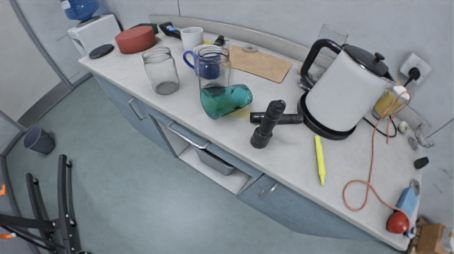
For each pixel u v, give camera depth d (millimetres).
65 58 1501
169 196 1127
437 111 241
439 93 204
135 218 1034
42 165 1251
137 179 1197
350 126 315
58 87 1641
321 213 403
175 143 1016
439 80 183
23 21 708
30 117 1479
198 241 952
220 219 1033
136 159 1287
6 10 439
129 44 556
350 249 794
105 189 1148
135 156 1302
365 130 370
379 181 288
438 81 188
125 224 1006
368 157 326
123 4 781
